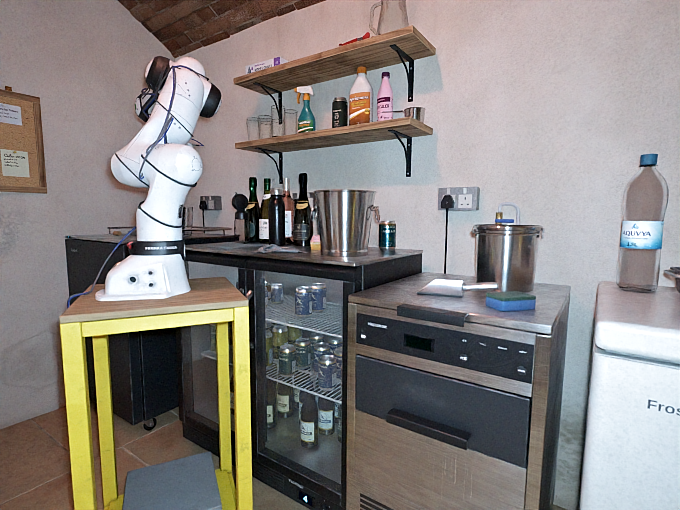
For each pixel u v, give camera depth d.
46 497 1.384
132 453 1.644
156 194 0.937
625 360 0.668
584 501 0.732
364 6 1.619
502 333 0.809
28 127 1.807
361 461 1.054
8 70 1.745
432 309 0.880
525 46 1.291
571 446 1.320
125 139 2.189
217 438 1.540
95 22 2.021
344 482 1.180
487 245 1.091
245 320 0.938
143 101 1.374
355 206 1.199
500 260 1.069
